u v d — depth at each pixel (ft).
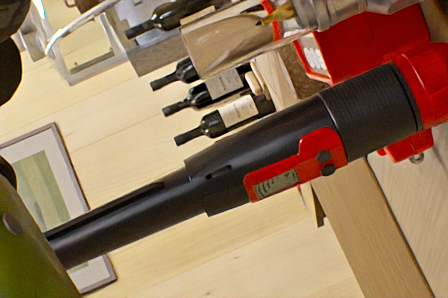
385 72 1.852
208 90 10.893
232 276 17.332
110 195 17.930
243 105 10.490
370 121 1.827
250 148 1.834
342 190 4.788
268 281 17.245
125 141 18.161
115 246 1.863
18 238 0.309
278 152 1.827
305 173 1.853
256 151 1.830
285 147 1.826
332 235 17.332
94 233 1.846
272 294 17.181
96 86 18.494
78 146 18.233
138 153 18.077
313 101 1.855
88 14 10.377
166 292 17.380
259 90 9.841
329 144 1.825
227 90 10.903
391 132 1.843
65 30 10.480
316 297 17.090
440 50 1.845
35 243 0.317
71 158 18.186
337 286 17.100
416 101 1.826
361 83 1.848
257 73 9.879
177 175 1.860
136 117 18.259
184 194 1.844
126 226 1.847
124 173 18.008
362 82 1.852
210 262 17.434
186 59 10.715
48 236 1.843
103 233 1.846
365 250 4.937
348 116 1.828
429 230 3.091
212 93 10.892
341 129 1.825
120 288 17.483
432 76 1.825
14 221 0.311
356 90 1.841
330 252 17.261
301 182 1.867
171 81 10.747
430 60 1.835
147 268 17.524
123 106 18.339
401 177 3.169
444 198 2.668
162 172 17.938
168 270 17.475
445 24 1.955
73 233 1.850
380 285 4.949
